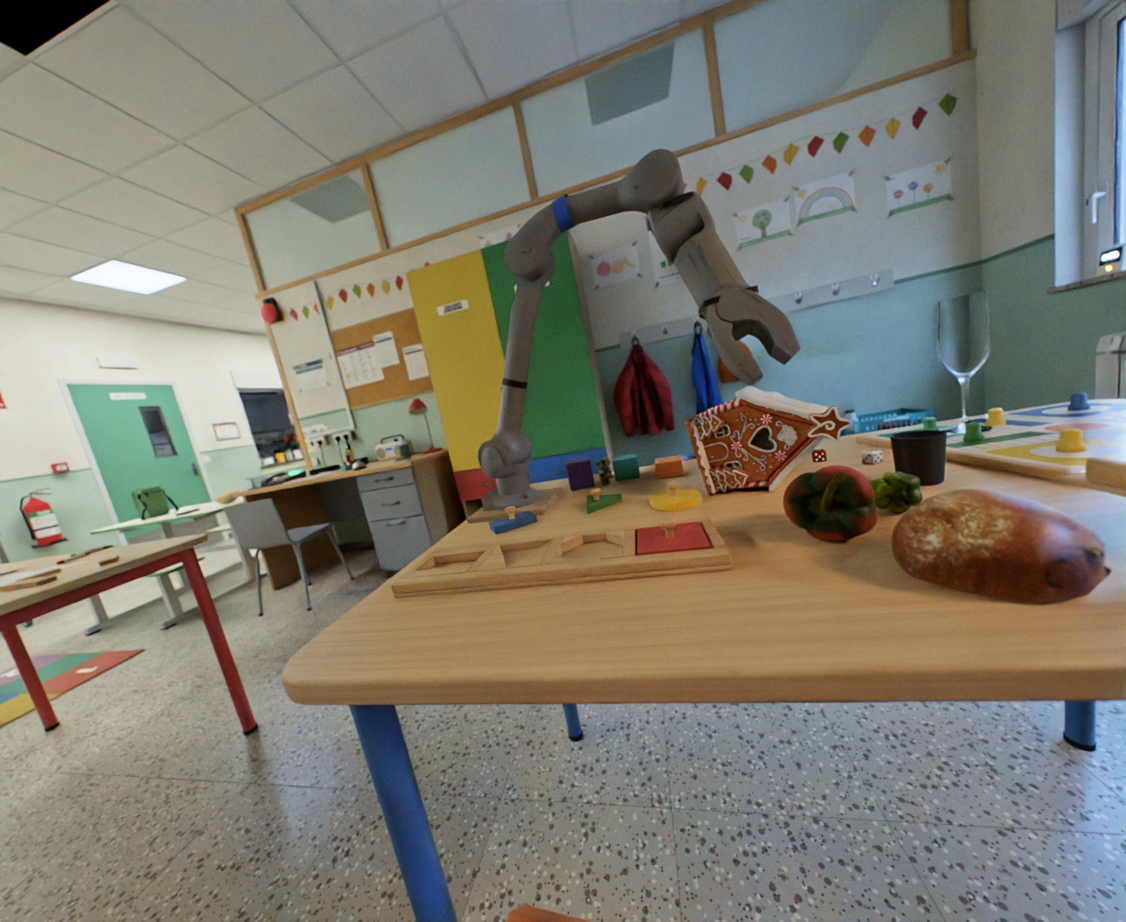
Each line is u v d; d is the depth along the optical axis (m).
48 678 2.017
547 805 0.875
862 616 0.267
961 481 0.461
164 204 2.789
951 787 0.755
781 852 0.708
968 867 0.640
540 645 0.307
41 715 1.549
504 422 0.716
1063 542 0.239
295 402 3.160
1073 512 0.344
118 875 0.913
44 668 2.153
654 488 0.705
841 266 2.205
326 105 2.254
